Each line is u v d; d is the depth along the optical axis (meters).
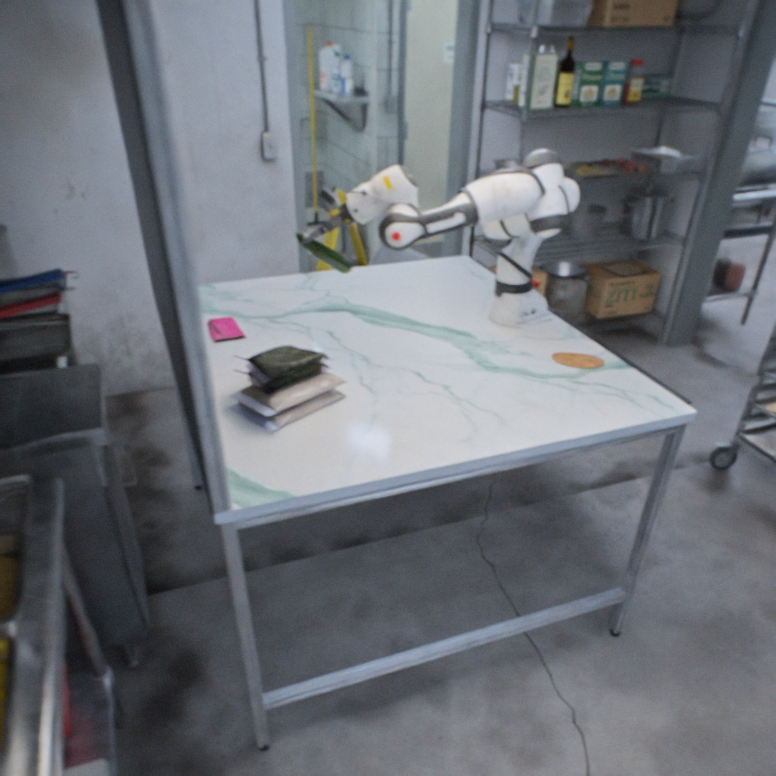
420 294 2.535
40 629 1.201
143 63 0.973
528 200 1.749
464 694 2.158
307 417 1.784
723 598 2.525
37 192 3.081
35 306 1.574
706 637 2.368
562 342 2.199
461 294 2.541
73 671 2.206
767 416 3.077
